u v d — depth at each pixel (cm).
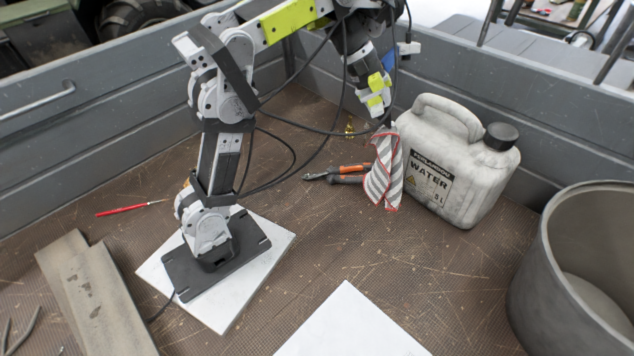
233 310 62.2
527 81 61.4
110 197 85.2
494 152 60.3
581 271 63.8
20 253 75.0
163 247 72.2
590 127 58.1
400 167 70.5
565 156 64.0
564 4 226.0
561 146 63.5
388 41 79.2
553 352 49.3
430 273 67.2
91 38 195.0
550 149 65.4
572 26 203.7
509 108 66.8
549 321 46.8
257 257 69.5
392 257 70.0
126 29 177.9
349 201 80.7
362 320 61.5
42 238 77.5
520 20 218.7
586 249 60.5
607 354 40.0
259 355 58.4
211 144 51.8
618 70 79.0
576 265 63.6
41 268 69.7
